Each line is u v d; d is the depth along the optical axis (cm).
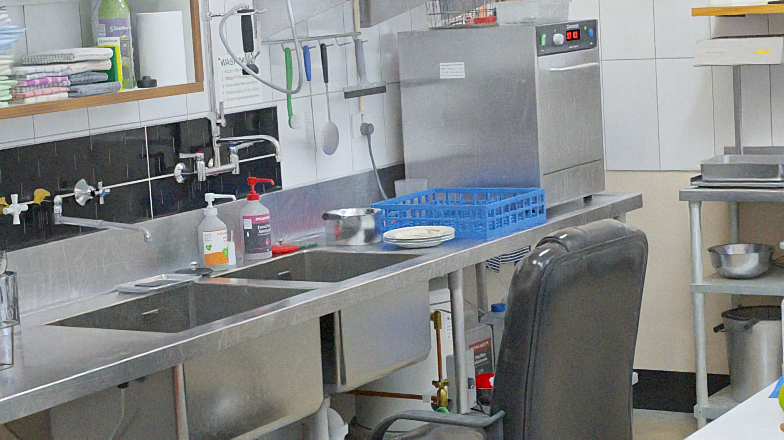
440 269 508.1
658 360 691.1
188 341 412.0
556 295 407.5
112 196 496.9
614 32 680.8
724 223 669.7
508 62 582.8
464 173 596.8
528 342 404.8
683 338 684.6
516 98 583.1
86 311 459.4
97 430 439.1
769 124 654.9
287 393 461.3
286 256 533.7
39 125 471.9
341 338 482.8
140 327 477.4
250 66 519.9
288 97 556.4
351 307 485.9
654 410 694.0
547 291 404.4
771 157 642.4
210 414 434.2
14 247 464.8
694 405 685.6
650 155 680.3
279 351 457.9
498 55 584.3
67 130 481.0
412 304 512.9
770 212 660.0
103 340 419.1
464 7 643.0
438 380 526.7
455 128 596.1
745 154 648.2
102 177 493.3
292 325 447.1
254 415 449.4
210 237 510.1
